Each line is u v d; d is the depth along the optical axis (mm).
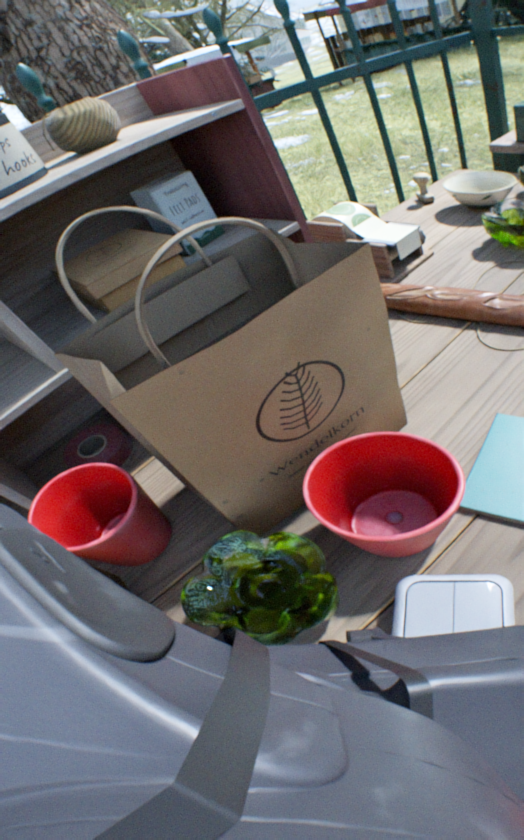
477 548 362
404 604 304
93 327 332
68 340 459
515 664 95
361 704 61
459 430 448
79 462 547
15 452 588
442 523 298
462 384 485
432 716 85
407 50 957
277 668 64
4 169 320
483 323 538
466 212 736
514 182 662
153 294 350
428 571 362
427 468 366
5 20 1131
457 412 463
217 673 55
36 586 53
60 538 421
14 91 1382
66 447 574
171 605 408
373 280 321
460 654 129
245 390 302
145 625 60
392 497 413
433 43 993
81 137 356
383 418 436
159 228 493
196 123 365
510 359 488
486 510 374
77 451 561
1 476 467
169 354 397
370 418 420
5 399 420
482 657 123
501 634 144
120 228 525
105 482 453
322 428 377
